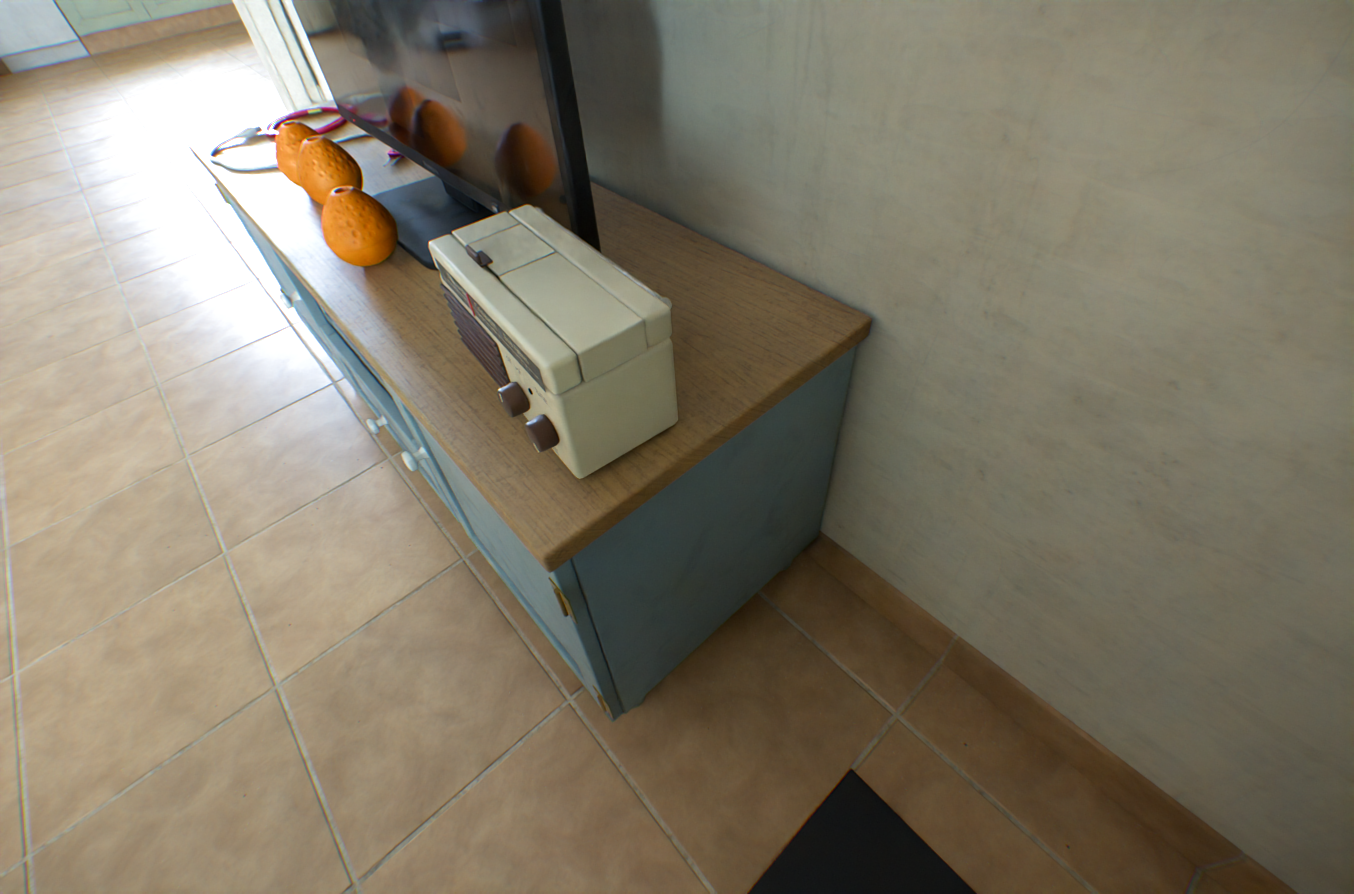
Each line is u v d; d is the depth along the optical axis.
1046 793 0.774
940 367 0.631
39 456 1.368
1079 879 0.714
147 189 2.408
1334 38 0.324
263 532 1.167
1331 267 0.370
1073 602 0.658
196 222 2.159
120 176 2.530
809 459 0.768
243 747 0.892
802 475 0.781
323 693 0.939
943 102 0.493
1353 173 0.343
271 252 1.168
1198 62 0.368
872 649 0.918
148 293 1.837
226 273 1.885
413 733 0.887
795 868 0.739
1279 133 0.358
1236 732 0.587
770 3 0.565
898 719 0.850
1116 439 0.528
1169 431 0.491
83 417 1.452
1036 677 0.766
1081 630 0.670
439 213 0.875
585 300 0.477
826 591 0.990
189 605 1.067
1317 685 0.506
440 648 0.975
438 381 0.632
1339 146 0.342
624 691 0.757
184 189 2.378
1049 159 0.456
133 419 1.432
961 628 0.831
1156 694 0.637
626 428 0.511
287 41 2.149
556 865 0.763
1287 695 0.530
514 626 0.993
